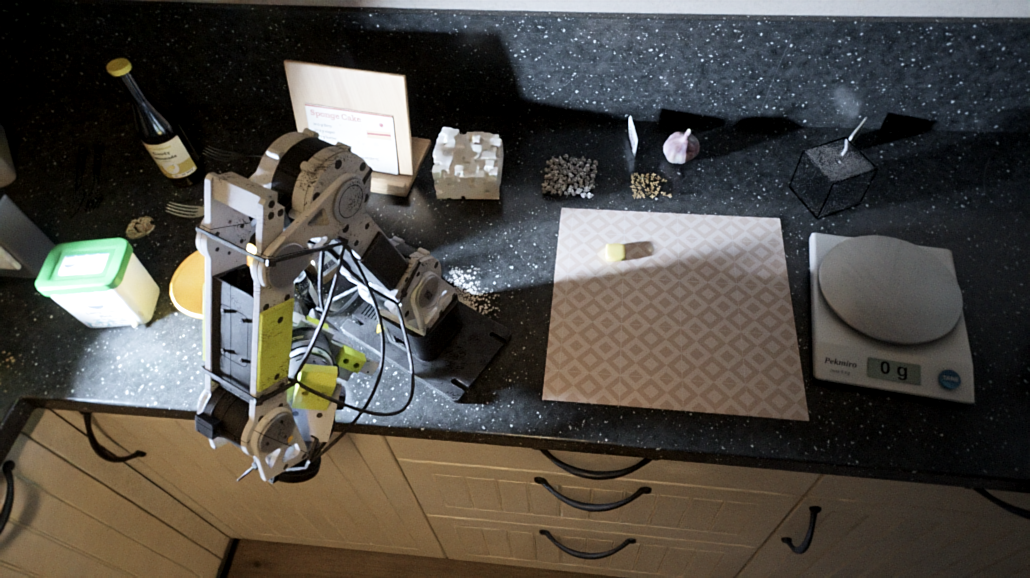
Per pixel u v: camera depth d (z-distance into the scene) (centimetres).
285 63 106.2
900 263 95.3
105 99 130.0
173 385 93.2
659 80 112.7
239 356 61.5
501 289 100.1
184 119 125.9
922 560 114.8
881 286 93.2
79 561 109.5
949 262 96.3
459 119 122.6
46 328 99.8
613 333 94.6
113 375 94.6
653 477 98.1
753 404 87.4
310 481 116.6
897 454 83.0
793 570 127.9
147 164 119.3
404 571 164.4
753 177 110.9
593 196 110.1
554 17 105.5
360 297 100.4
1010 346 90.9
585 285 99.6
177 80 124.2
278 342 61.1
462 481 108.4
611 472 89.7
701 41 106.1
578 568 144.7
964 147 112.6
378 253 70.0
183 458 113.6
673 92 114.4
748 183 110.2
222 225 58.3
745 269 100.0
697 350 92.4
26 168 120.0
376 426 88.8
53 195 115.8
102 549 114.5
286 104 125.9
